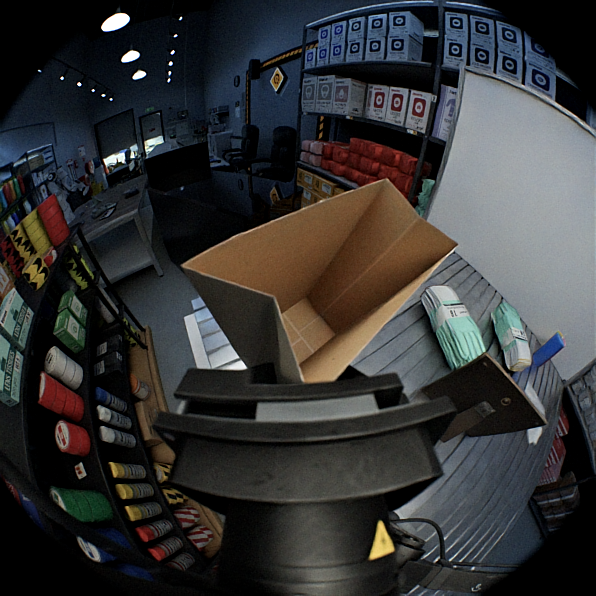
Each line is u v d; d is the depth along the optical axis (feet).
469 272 2.320
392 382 0.218
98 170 12.916
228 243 0.311
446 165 2.126
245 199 3.015
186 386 0.234
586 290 0.706
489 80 0.709
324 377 0.312
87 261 4.245
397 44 1.345
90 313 2.064
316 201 5.651
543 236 1.220
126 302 5.038
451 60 0.962
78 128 6.985
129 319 4.665
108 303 2.760
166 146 5.730
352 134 4.903
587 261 0.633
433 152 3.353
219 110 11.143
